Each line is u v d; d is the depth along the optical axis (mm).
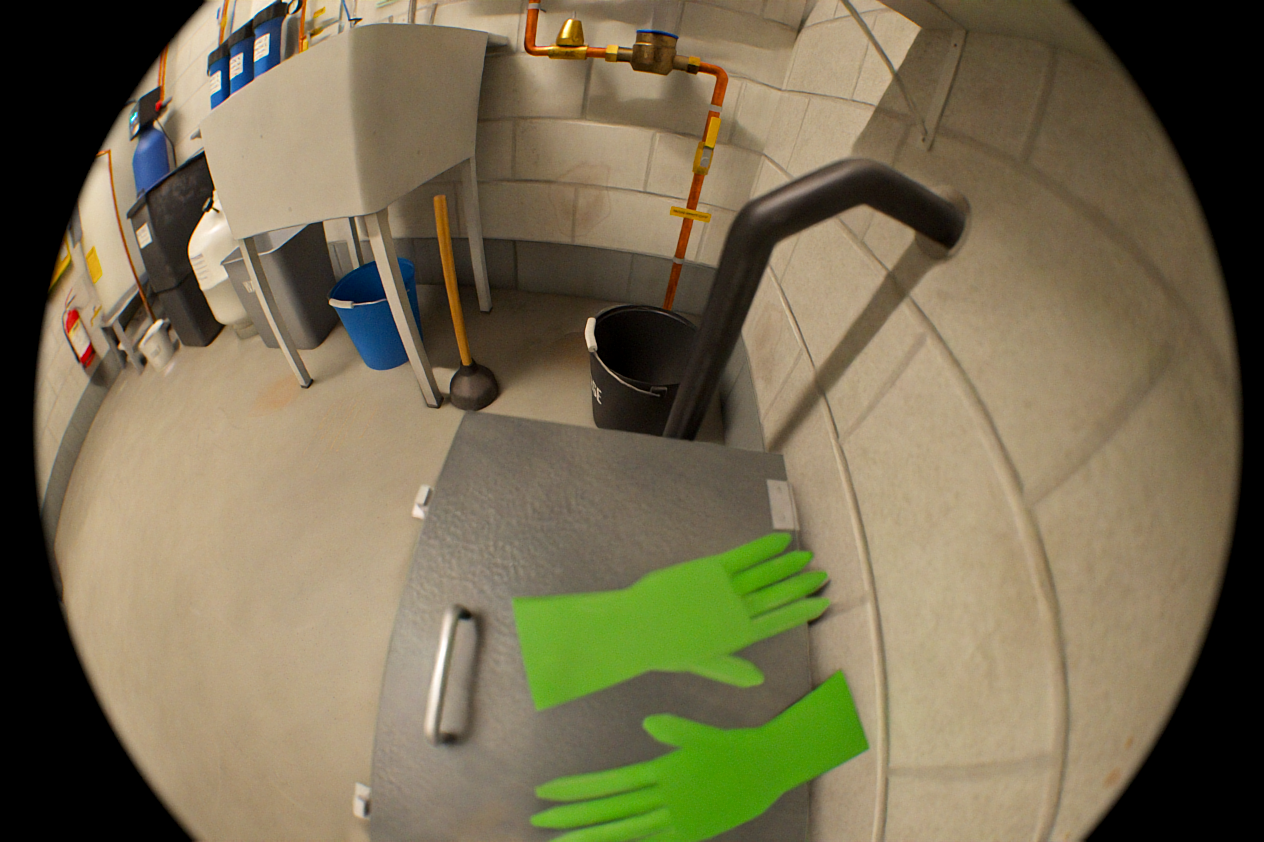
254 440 686
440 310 1112
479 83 569
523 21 526
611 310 814
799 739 244
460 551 326
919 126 238
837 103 422
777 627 317
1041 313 155
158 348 641
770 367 710
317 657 453
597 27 558
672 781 217
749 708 272
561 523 364
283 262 659
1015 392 186
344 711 408
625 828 185
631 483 405
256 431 704
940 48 162
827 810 237
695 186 830
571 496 384
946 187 233
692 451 444
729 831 190
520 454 405
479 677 258
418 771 187
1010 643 143
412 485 733
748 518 399
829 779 265
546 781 210
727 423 944
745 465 443
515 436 418
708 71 586
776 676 293
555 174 904
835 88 417
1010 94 109
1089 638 75
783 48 559
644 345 920
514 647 281
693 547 369
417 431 819
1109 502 90
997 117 139
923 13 132
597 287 1214
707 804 204
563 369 1018
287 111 248
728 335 378
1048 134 91
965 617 197
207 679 278
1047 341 152
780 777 221
